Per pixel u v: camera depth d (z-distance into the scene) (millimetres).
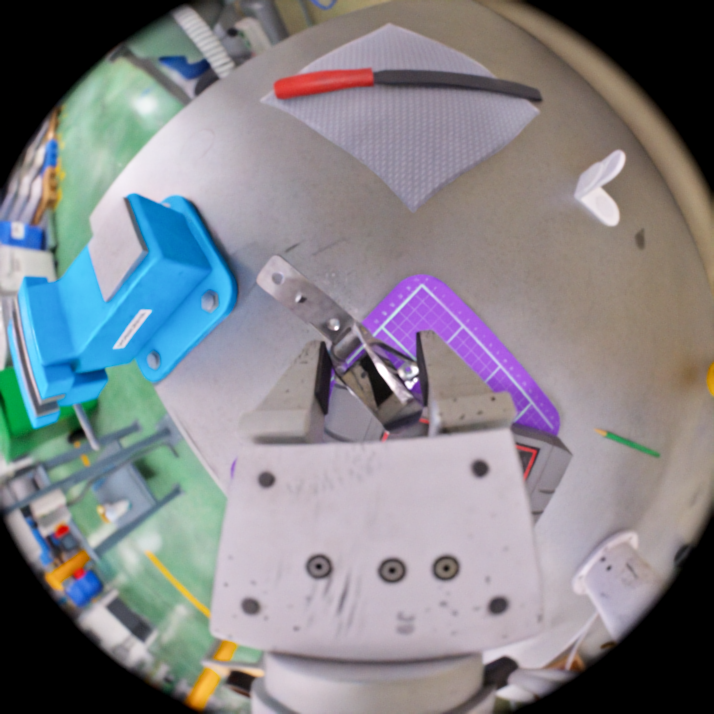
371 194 246
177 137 262
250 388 278
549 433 230
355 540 75
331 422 231
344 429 227
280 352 270
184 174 265
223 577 68
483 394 110
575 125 204
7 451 647
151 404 1334
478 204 235
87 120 1264
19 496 490
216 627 55
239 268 267
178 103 1152
